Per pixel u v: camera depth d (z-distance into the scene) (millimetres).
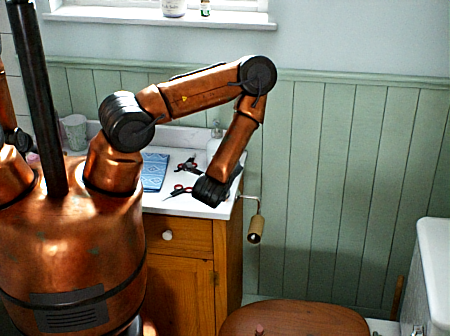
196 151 2005
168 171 1900
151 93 1327
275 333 1768
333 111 1881
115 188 1369
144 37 1875
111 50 1920
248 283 2347
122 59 1922
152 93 1327
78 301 1320
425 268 1482
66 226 1265
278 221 2156
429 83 1770
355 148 1938
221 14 1842
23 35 1137
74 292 1304
